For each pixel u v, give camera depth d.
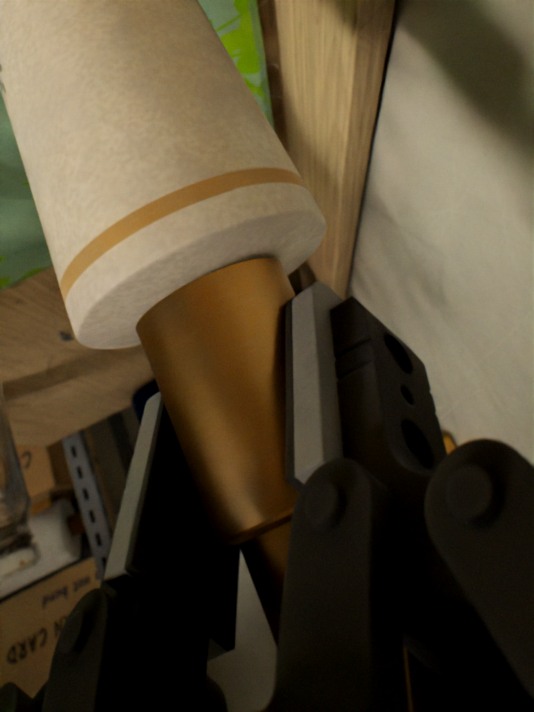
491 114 0.200
